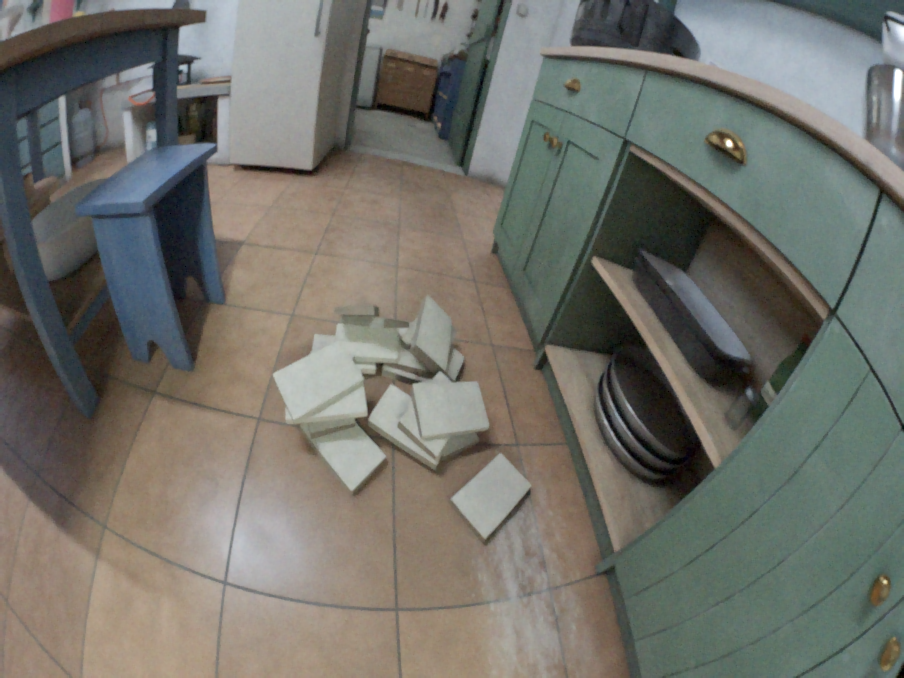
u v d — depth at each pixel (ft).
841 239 0.475
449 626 1.473
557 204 3.012
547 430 2.745
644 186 2.180
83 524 0.850
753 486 0.857
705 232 2.467
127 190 1.178
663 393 2.591
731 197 1.106
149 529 1.165
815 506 0.495
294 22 3.658
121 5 2.655
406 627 1.417
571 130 2.724
